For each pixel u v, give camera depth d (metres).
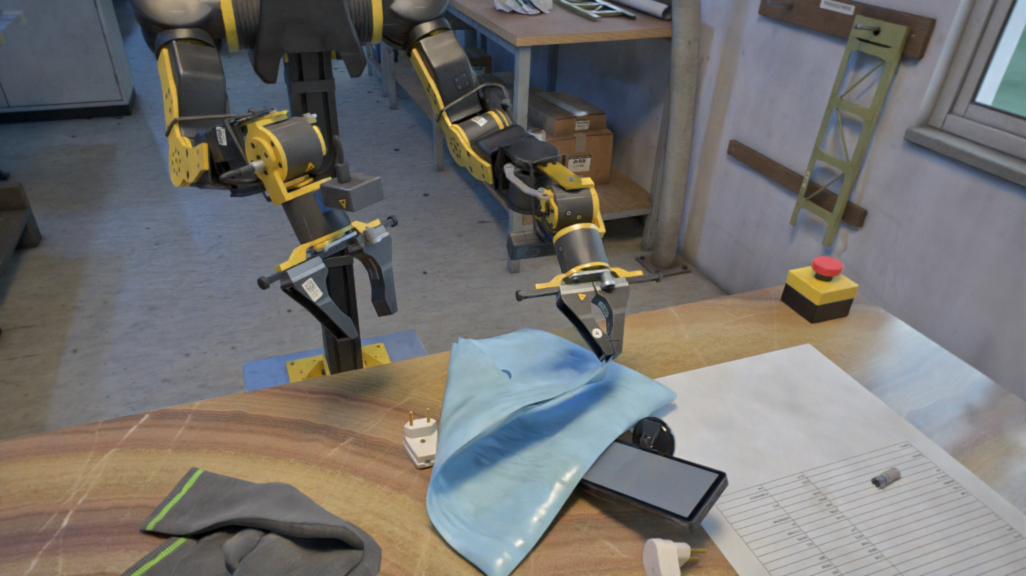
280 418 0.804
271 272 2.614
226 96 0.873
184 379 2.074
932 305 1.764
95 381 2.059
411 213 3.075
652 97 2.806
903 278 1.831
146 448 0.760
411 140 3.866
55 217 2.957
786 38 2.078
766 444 0.786
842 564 0.654
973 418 0.833
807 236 2.127
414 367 0.890
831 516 0.702
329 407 0.822
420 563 0.643
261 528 0.630
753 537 0.677
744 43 2.251
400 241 2.849
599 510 0.701
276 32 0.894
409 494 0.712
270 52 0.904
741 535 0.679
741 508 0.707
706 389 0.865
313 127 0.677
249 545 0.608
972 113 1.647
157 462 0.743
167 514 0.673
